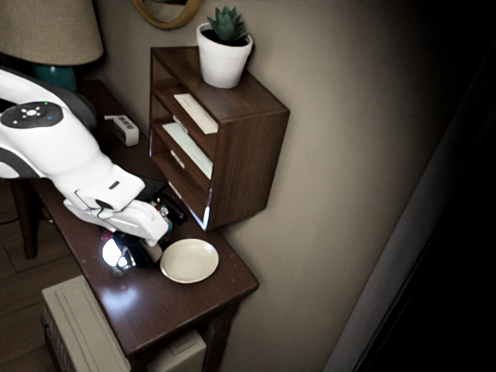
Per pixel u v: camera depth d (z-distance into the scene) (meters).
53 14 1.224
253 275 1.215
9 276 1.826
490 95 0.575
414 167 0.710
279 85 0.918
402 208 0.752
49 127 0.680
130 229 0.835
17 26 1.218
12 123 0.671
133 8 1.329
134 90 1.495
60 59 1.284
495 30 0.563
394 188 0.753
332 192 0.879
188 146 1.011
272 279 1.144
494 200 3.351
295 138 0.924
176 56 0.934
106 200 0.746
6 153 0.703
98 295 1.022
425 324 2.235
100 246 1.118
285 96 0.913
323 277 0.975
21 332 1.688
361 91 0.753
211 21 0.851
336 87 0.796
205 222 0.957
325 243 0.939
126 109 1.594
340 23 0.750
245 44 0.883
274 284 1.143
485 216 3.145
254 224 1.143
